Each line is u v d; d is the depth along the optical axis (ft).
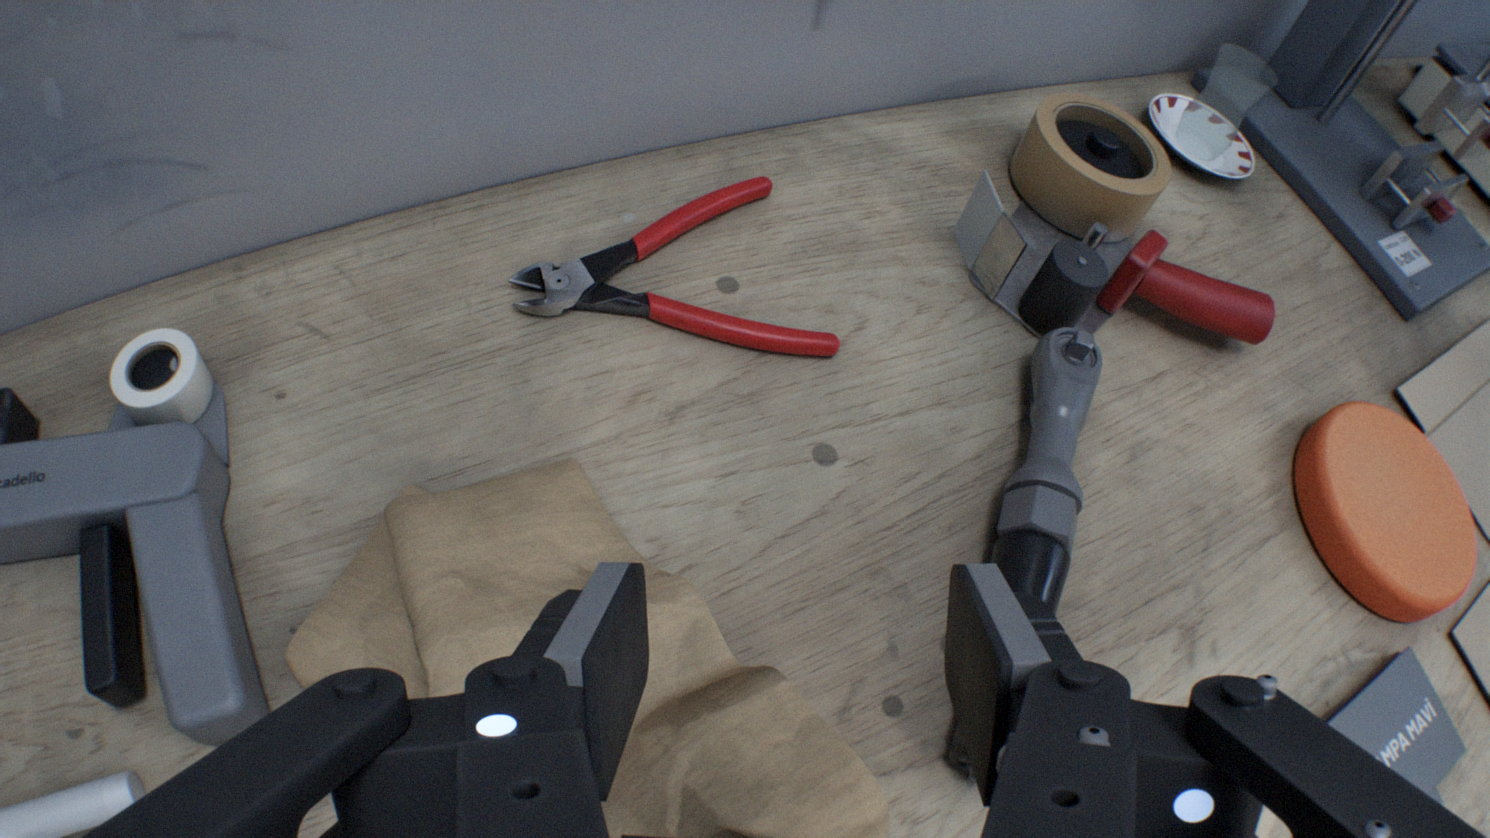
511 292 1.490
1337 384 1.746
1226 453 1.569
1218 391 1.656
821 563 1.309
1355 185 2.142
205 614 0.983
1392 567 1.366
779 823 0.873
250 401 1.290
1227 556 1.437
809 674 1.211
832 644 1.241
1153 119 2.069
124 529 1.076
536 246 1.556
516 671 0.314
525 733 0.280
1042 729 0.274
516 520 1.164
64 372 1.250
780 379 1.482
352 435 1.291
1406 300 1.917
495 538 1.124
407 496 1.157
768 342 1.476
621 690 0.395
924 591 1.310
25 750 0.931
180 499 1.058
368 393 1.336
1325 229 2.084
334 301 1.420
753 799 0.890
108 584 0.989
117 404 1.227
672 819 0.888
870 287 1.633
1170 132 2.141
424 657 0.947
